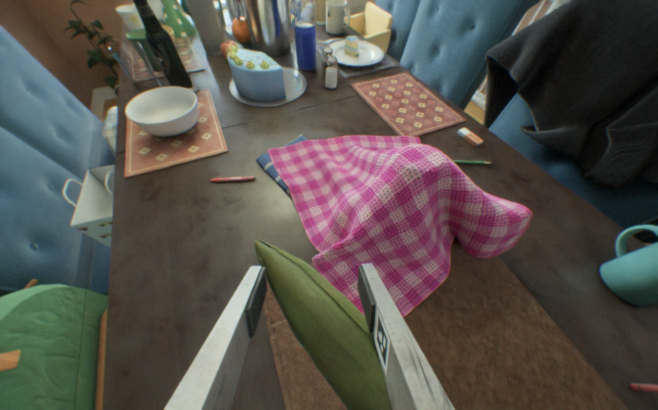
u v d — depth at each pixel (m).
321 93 0.698
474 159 0.552
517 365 0.315
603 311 0.362
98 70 1.780
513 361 0.318
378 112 0.642
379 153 0.392
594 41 0.505
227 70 0.760
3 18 1.215
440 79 0.990
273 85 0.624
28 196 0.570
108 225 0.546
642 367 0.321
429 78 1.035
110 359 0.309
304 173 0.497
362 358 0.104
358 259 0.380
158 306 0.348
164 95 0.572
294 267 0.127
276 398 0.291
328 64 0.654
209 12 0.723
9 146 0.576
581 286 0.384
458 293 0.368
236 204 0.458
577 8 0.513
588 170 0.554
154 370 0.303
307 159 0.523
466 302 0.360
